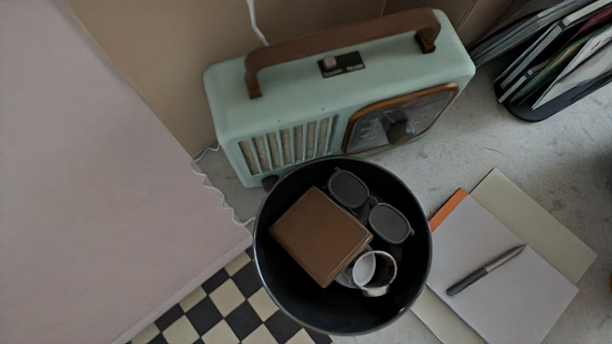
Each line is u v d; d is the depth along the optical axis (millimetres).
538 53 498
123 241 638
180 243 857
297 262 442
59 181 404
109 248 622
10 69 270
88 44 297
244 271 1364
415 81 365
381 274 475
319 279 420
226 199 532
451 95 406
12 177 353
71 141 369
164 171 543
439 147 561
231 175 545
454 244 494
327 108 356
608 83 596
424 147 561
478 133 570
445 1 481
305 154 456
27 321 630
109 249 625
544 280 478
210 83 366
